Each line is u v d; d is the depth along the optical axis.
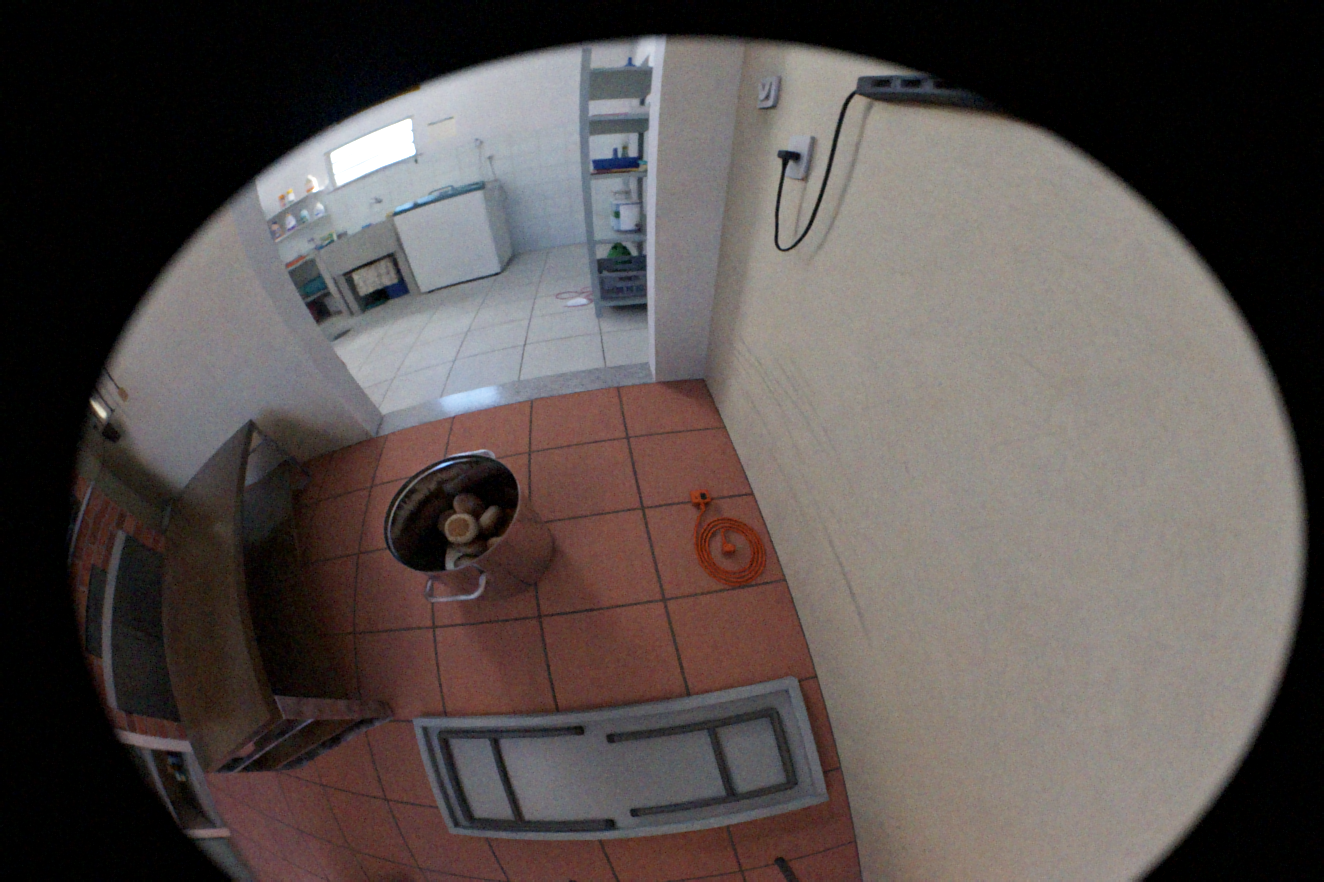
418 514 0.819
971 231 0.173
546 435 1.168
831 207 0.323
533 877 0.546
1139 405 0.122
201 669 0.324
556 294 1.690
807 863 0.603
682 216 0.639
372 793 0.602
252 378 0.612
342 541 0.962
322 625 0.827
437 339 1.492
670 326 1.049
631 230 1.110
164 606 0.354
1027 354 0.210
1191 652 0.088
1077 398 0.179
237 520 0.523
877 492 0.522
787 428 0.769
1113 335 0.115
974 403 0.299
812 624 0.855
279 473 0.897
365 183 0.750
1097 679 0.183
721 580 0.963
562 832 0.609
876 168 0.196
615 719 0.775
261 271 0.291
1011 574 0.301
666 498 1.073
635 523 1.033
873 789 0.588
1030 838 0.174
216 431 0.683
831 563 0.715
